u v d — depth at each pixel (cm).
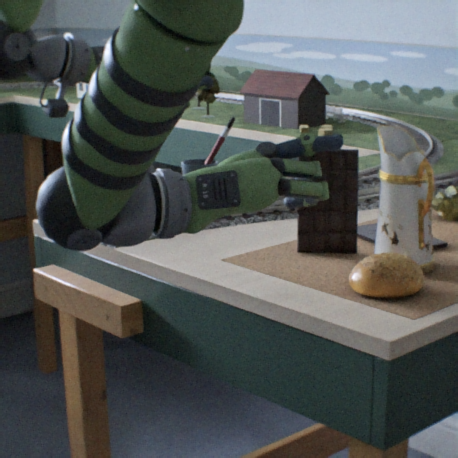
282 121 206.2
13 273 347.4
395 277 95.4
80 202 83.6
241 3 70.0
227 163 93.9
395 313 92.4
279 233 122.0
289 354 95.8
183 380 291.8
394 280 95.3
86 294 116.7
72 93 276.3
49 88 291.7
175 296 108.4
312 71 246.8
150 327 113.3
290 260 110.1
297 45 249.1
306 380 94.6
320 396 93.4
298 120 203.1
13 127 278.8
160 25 69.6
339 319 91.3
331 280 102.7
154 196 89.8
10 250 344.9
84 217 84.9
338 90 241.3
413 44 221.0
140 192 89.5
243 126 208.0
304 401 95.3
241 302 99.9
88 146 79.4
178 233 92.4
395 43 224.9
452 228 123.0
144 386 287.6
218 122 214.2
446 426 236.0
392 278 95.4
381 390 87.2
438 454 239.1
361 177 152.0
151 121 76.3
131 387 286.9
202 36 69.1
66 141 81.5
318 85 205.8
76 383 133.3
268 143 96.0
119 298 114.1
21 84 298.0
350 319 91.2
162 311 110.8
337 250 112.5
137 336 115.7
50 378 293.3
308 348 93.5
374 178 150.3
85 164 80.4
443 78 216.4
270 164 93.0
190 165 136.8
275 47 255.3
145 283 112.4
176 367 301.7
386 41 230.5
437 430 238.1
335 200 111.1
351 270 106.1
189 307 106.8
